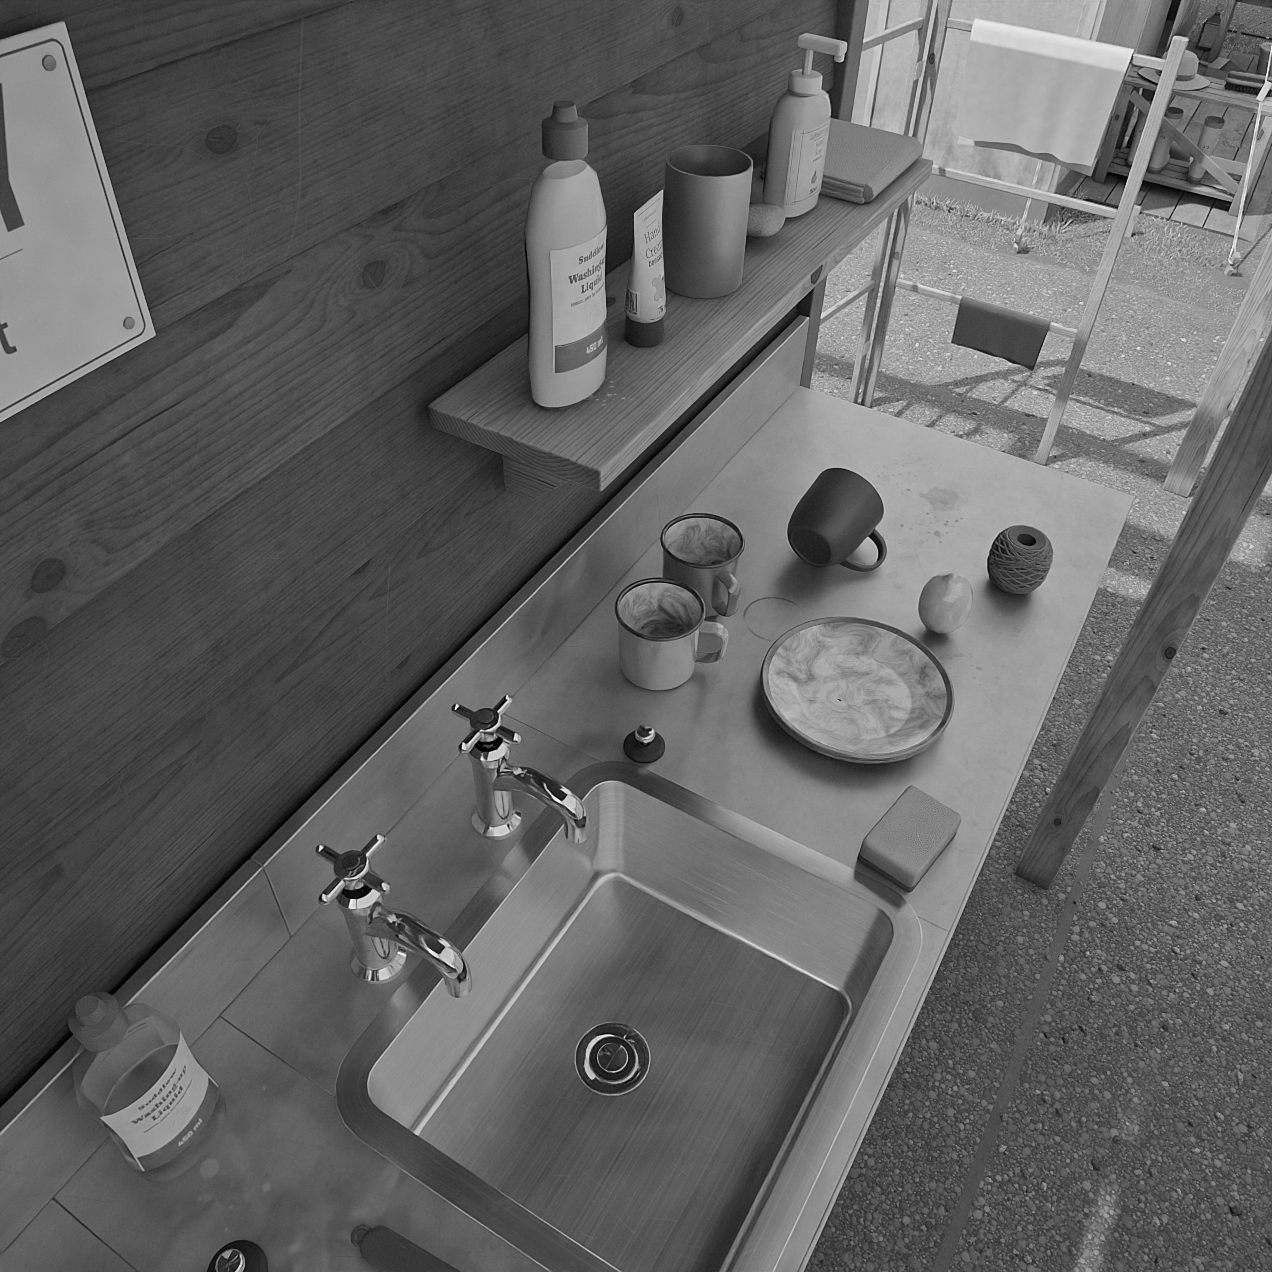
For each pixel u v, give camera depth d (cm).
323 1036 85.0
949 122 405.7
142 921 77.6
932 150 415.8
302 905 90.8
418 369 81.9
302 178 63.5
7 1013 67.6
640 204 99.6
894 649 115.4
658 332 88.4
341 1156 78.4
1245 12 675.4
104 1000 65.2
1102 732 170.9
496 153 80.0
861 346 301.9
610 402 82.8
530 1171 91.6
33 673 60.9
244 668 77.3
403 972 89.2
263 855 84.3
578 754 106.4
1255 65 584.8
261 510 72.5
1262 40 628.5
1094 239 407.3
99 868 71.0
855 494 123.1
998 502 137.4
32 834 64.0
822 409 151.9
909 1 386.7
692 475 132.4
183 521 65.4
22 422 54.4
